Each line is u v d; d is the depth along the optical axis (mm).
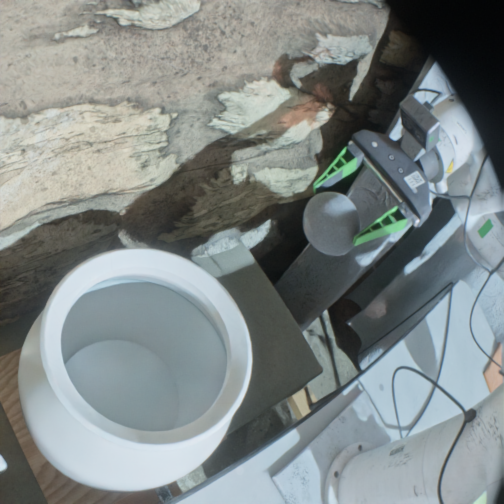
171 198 563
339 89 444
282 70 385
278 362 666
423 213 275
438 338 496
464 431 209
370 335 1174
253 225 734
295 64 373
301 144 545
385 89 444
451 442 223
